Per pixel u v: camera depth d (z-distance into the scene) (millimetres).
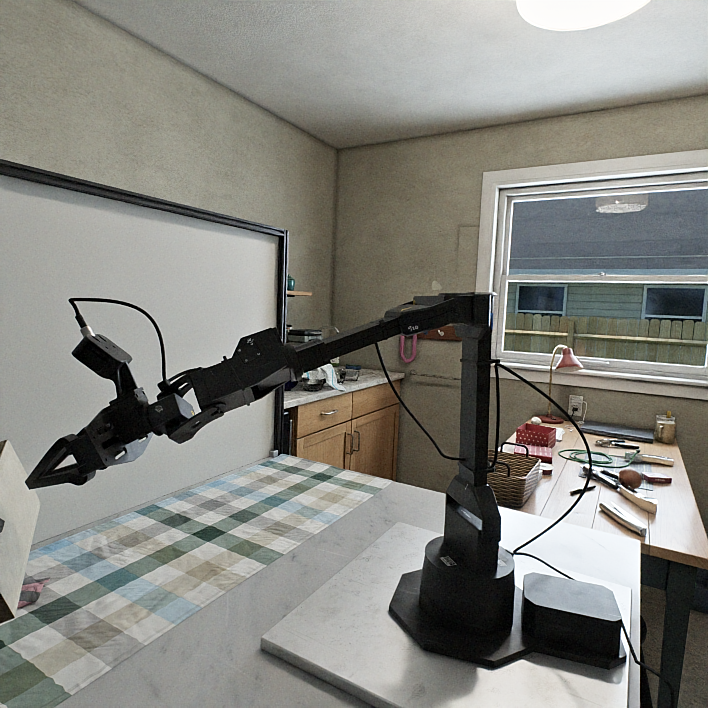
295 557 840
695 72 2162
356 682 546
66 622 649
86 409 911
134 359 989
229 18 1893
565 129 2691
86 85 1895
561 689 548
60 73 1809
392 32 1944
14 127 1693
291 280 2844
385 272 3301
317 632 627
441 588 636
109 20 1940
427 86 2403
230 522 961
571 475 1806
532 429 2262
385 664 575
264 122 2775
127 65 2034
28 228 800
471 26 1881
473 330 626
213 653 604
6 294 780
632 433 2391
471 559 641
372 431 2973
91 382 915
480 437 641
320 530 943
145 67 2106
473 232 2983
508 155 2851
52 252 836
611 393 2655
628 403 2617
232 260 1201
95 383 922
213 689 548
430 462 3219
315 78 2366
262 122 2761
